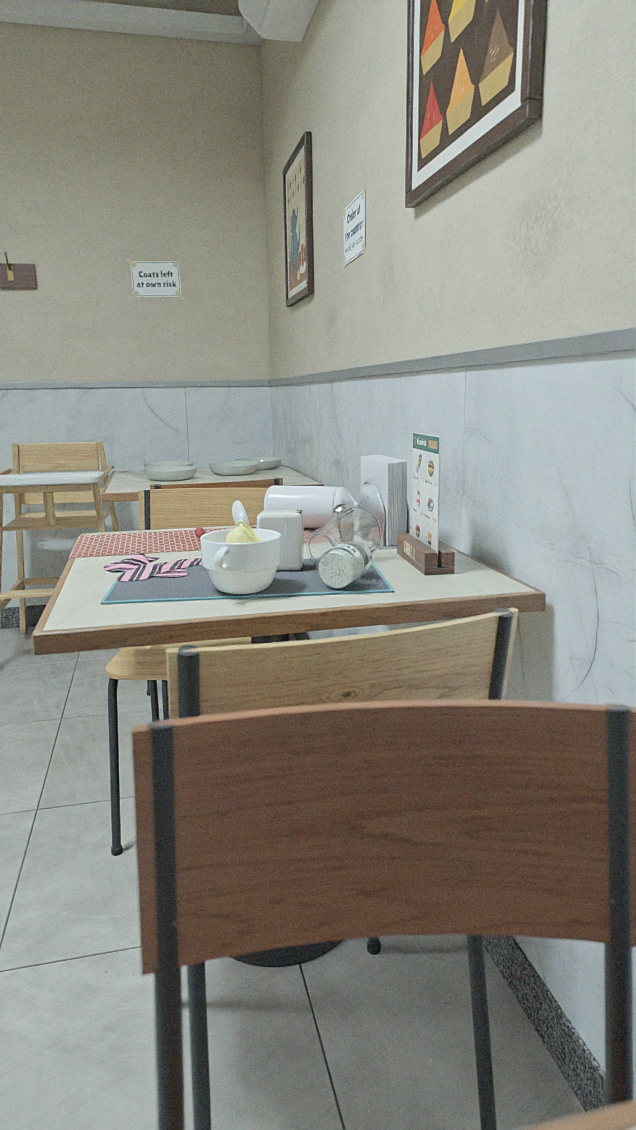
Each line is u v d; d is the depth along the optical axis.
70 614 0.993
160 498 1.927
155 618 0.969
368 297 1.854
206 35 2.991
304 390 2.683
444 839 0.575
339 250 2.092
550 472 1.060
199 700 0.716
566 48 0.953
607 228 0.895
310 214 2.367
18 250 3.047
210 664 0.704
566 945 1.103
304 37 2.333
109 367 3.228
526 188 1.073
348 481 2.162
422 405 1.539
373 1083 1.116
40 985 1.313
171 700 0.716
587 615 0.991
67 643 0.925
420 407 1.551
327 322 2.283
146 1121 1.063
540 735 0.564
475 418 1.292
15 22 2.866
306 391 2.650
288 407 3.012
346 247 2.009
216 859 0.553
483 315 1.235
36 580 3.205
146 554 1.366
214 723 0.547
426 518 1.230
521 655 1.183
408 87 1.435
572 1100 1.085
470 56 1.185
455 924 0.579
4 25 2.865
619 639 0.925
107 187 3.071
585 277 0.945
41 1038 1.204
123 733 2.294
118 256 3.138
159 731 0.532
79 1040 1.199
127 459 3.332
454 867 0.576
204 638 0.965
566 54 0.954
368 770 0.569
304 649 0.714
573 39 0.937
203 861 0.551
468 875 0.576
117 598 1.055
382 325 1.760
